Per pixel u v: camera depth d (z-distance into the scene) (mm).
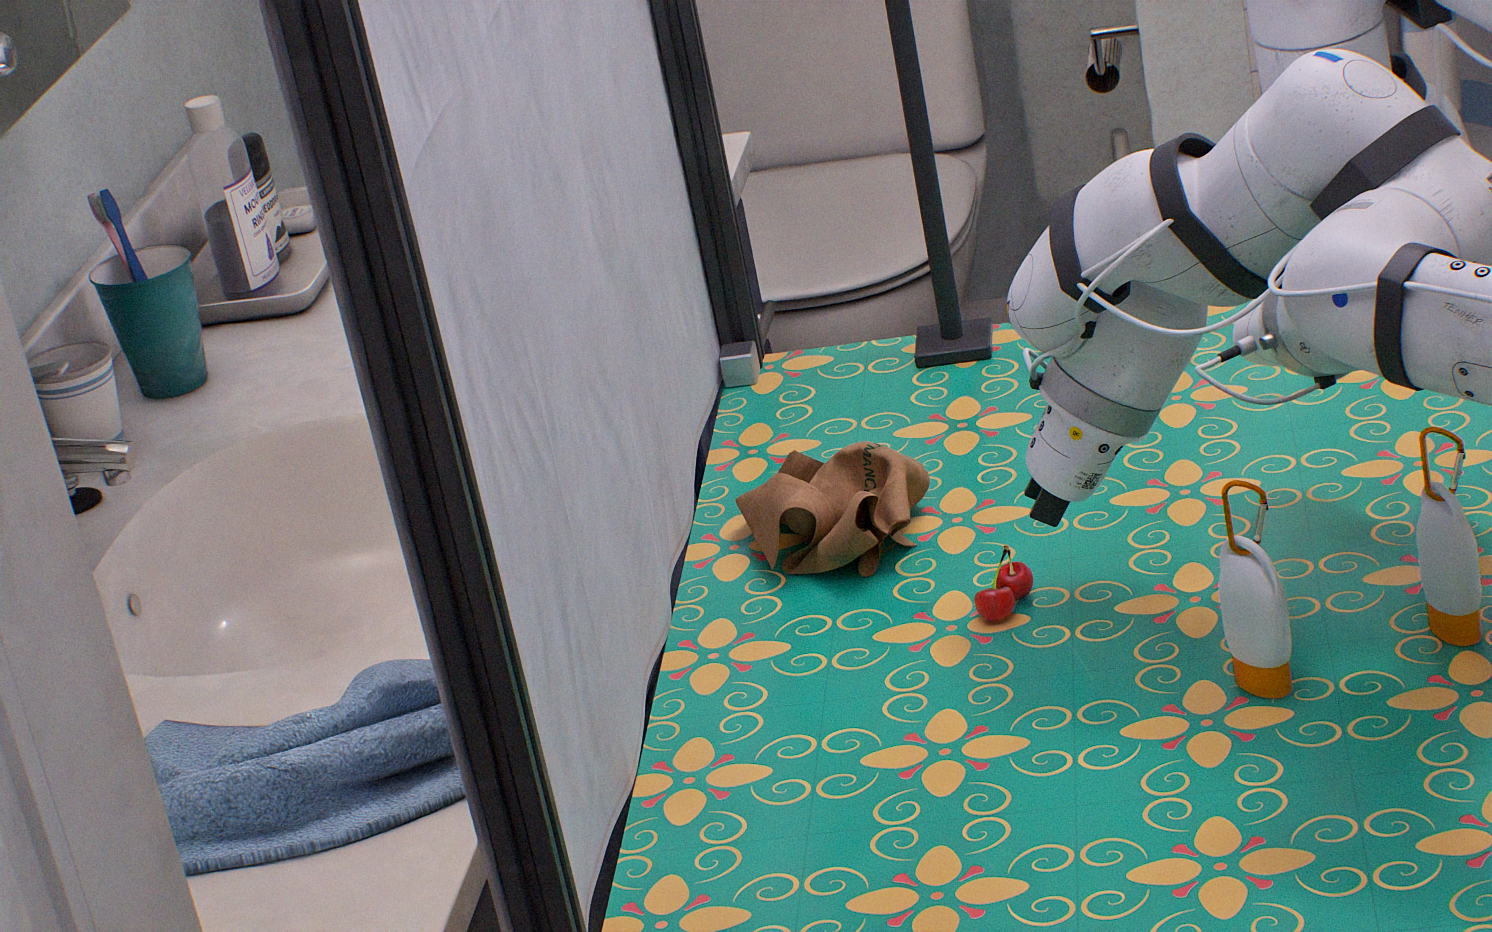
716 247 2490
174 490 2659
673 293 2385
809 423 2414
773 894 1821
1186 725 1910
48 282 2863
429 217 1662
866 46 4326
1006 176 4580
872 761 1937
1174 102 3672
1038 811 1851
